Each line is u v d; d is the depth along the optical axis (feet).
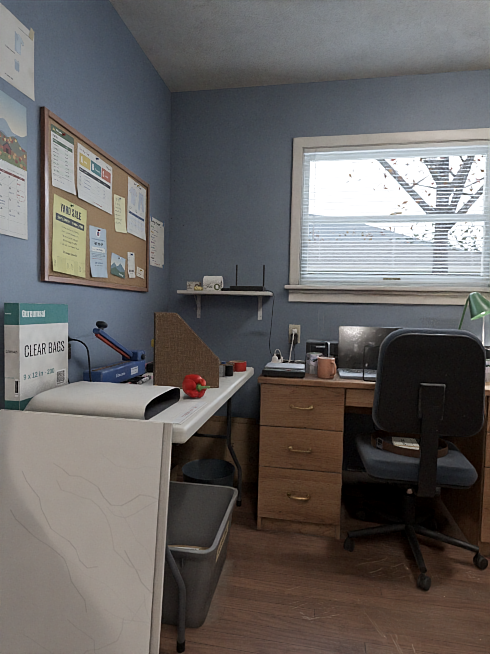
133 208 6.947
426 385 5.017
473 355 4.926
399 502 7.543
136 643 3.485
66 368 4.819
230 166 8.438
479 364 4.929
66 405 3.943
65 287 5.216
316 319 8.264
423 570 5.177
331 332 8.222
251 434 8.422
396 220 8.053
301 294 8.249
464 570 5.596
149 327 7.870
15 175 4.282
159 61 7.517
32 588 3.691
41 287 4.763
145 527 3.563
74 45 5.239
